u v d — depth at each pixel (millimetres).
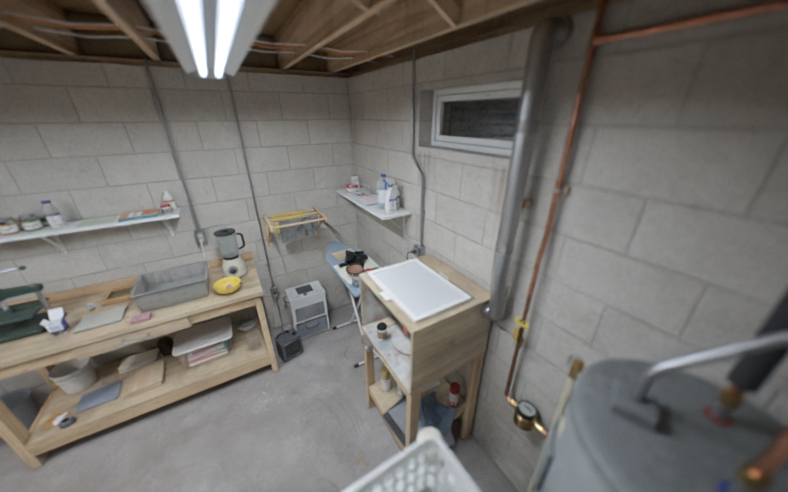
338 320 3097
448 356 1460
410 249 2173
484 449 1898
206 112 2056
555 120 1047
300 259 2850
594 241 1022
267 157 2365
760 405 754
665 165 813
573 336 1172
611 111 895
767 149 656
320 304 2788
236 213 2398
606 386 750
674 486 548
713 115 715
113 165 1907
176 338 2274
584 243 1053
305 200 2660
